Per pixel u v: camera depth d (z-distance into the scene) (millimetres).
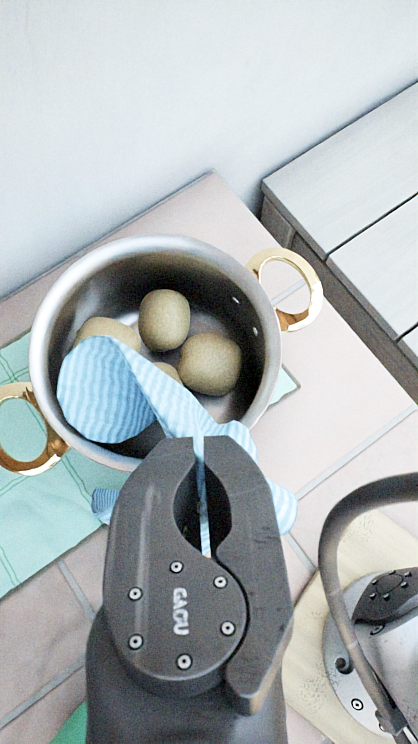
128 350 327
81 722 320
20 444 422
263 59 425
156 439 420
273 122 507
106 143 393
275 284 464
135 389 356
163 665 154
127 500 210
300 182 565
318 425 428
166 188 487
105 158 406
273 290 463
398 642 255
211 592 173
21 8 276
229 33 380
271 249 391
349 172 569
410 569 296
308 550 400
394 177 567
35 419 428
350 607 367
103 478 414
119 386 348
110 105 366
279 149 555
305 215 553
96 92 350
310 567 398
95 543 401
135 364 318
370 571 387
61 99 337
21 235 418
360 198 559
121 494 213
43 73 315
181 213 485
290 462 419
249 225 481
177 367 438
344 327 452
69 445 333
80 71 329
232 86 428
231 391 431
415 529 404
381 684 294
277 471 417
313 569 398
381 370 441
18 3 273
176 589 174
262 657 155
